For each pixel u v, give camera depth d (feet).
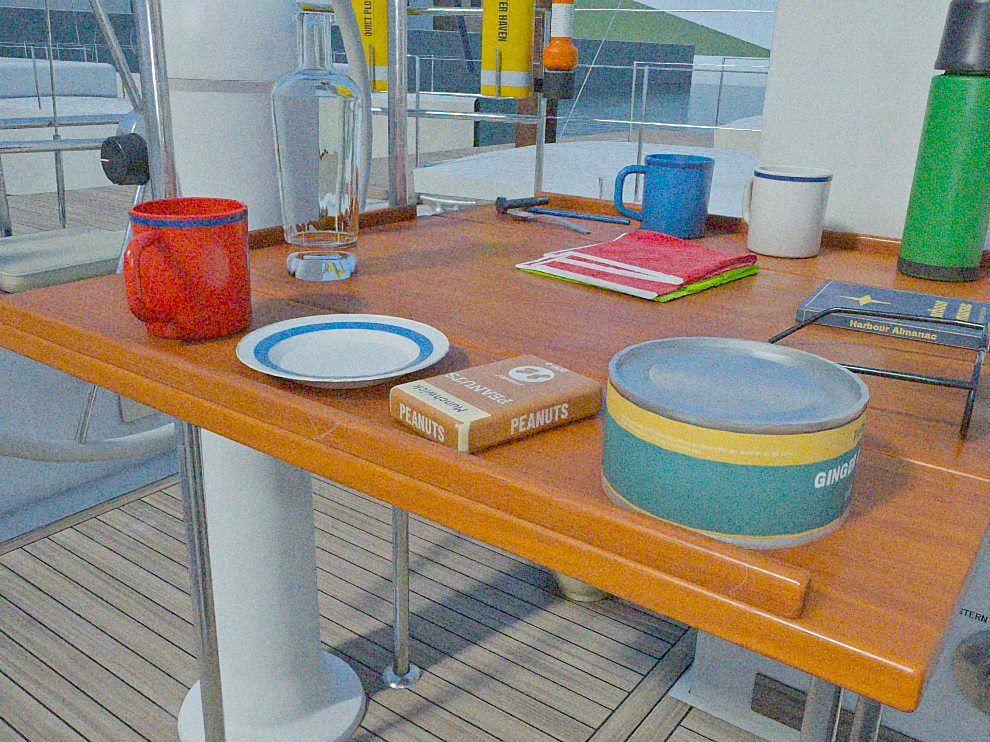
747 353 1.568
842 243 3.435
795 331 2.192
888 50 3.296
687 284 2.673
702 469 1.281
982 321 2.347
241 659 4.009
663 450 1.307
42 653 4.697
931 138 2.862
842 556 1.292
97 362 1.997
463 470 1.421
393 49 3.562
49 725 4.207
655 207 3.475
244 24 3.081
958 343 2.252
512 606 5.220
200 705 4.253
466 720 4.325
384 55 8.785
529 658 4.777
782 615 1.152
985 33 2.694
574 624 5.073
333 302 2.481
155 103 2.767
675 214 3.447
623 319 2.407
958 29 2.743
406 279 2.752
